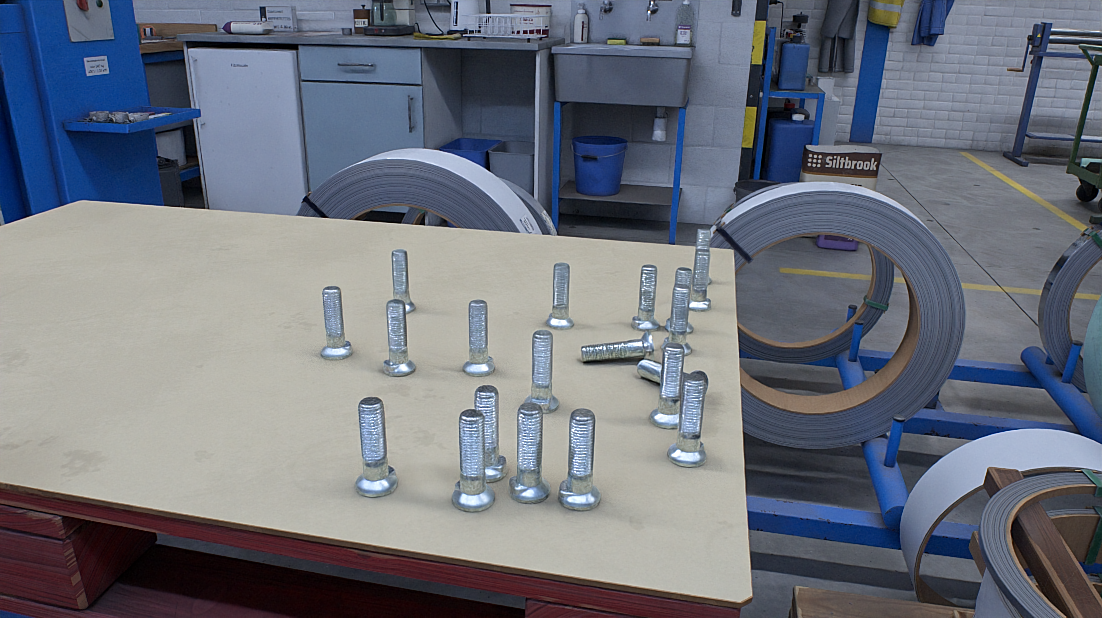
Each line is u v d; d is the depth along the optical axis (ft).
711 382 2.618
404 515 1.910
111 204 4.649
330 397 2.463
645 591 1.693
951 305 5.038
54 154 6.933
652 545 1.824
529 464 1.953
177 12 13.885
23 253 3.747
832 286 10.488
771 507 5.006
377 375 2.614
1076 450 4.072
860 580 5.097
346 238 4.080
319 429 2.280
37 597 2.139
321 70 11.704
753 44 12.107
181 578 2.269
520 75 13.043
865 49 20.922
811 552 5.356
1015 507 3.343
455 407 2.422
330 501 1.955
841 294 10.203
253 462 2.109
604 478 2.078
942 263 4.955
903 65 20.883
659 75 11.190
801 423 5.558
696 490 2.035
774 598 4.931
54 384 2.497
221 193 12.753
